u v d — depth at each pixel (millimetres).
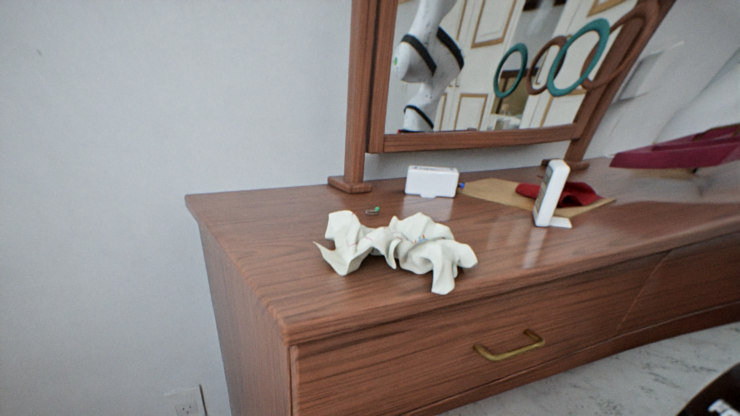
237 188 707
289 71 649
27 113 552
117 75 564
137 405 850
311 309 341
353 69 611
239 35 599
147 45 563
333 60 671
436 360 467
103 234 649
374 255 453
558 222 570
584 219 596
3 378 702
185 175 658
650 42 982
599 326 618
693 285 675
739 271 701
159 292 742
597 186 784
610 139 1093
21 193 583
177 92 597
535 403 421
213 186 687
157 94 589
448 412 405
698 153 653
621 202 676
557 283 497
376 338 397
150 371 821
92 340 732
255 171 706
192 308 789
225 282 586
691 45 1044
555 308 528
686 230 537
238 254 442
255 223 538
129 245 676
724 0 1019
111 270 683
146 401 855
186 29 572
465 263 405
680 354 508
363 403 446
